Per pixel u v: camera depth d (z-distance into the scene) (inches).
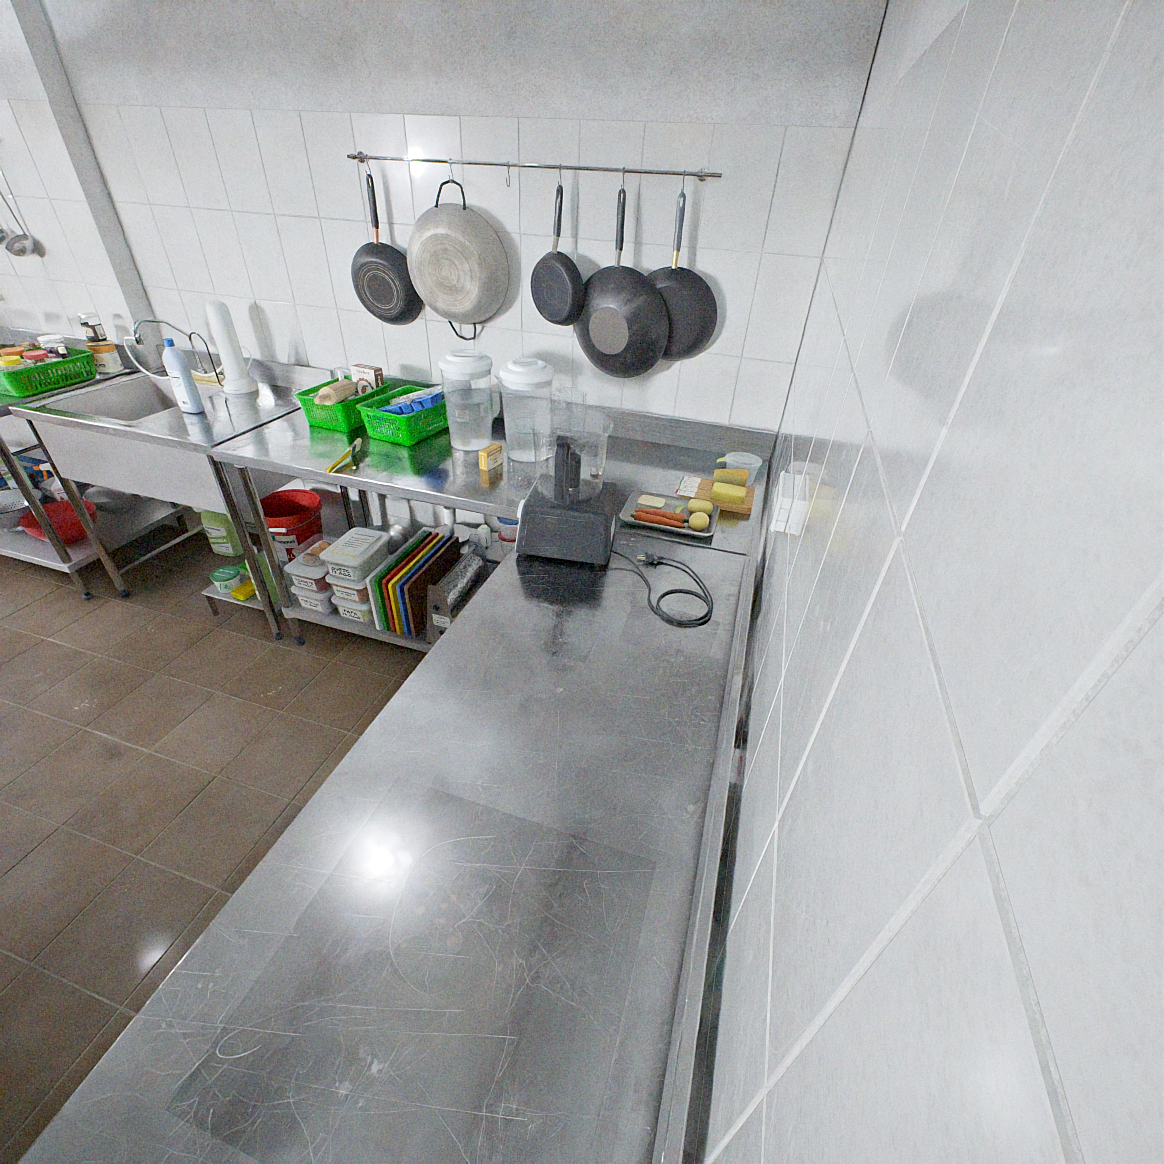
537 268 74.88
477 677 43.73
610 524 56.26
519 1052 25.22
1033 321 9.10
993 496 9.13
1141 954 4.68
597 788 36.26
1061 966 5.53
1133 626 5.60
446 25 66.16
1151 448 5.80
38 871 64.94
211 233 89.32
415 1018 26.06
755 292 71.34
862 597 15.67
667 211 69.47
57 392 91.41
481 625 48.74
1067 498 7.08
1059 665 6.50
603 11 61.39
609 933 29.34
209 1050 24.80
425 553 89.62
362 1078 24.27
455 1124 23.23
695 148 65.33
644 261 73.21
